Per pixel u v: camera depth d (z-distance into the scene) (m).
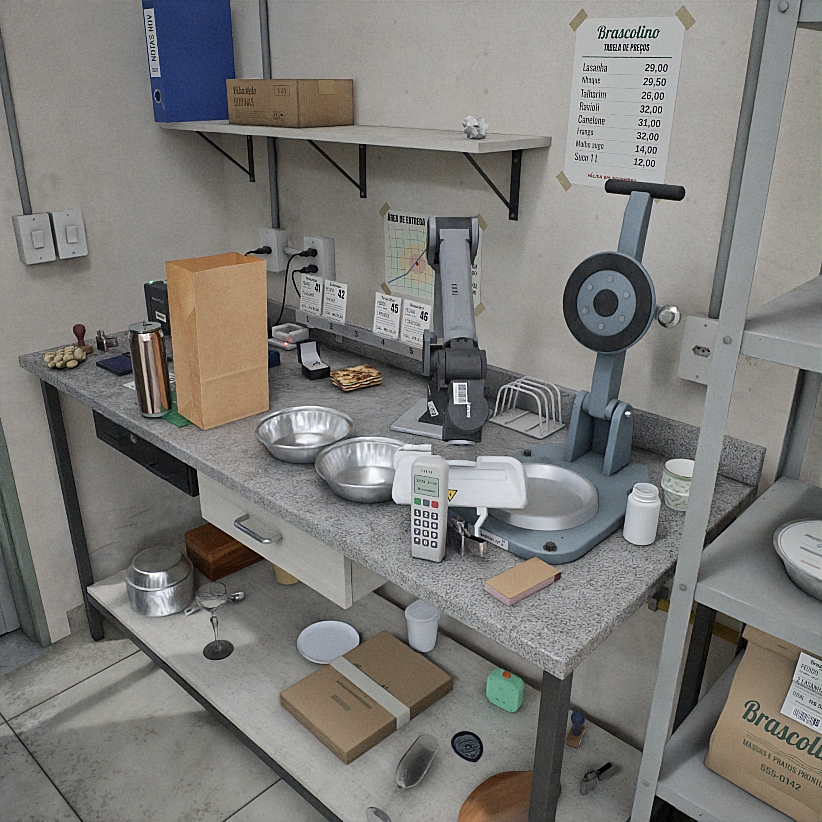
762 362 1.349
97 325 2.120
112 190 2.044
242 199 2.249
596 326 1.249
